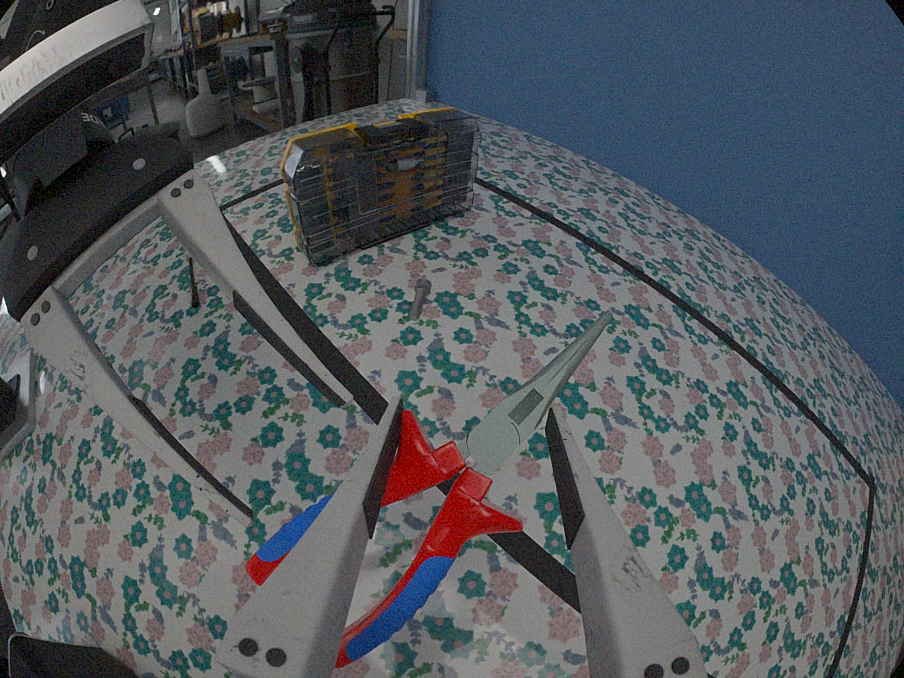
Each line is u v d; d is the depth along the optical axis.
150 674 0.117
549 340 0.342
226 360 0.298
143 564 0.173
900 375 0.305
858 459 0.257
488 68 0.685
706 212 0.544
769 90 0.325
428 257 0.406
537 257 0.423
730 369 0.338
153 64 7.272
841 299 0.390
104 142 0.087
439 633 0.183
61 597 0.122
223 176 0.532
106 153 0.089
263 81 2.471
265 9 2.465
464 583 0.206
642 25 0.411
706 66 0.383
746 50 0.311
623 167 0.622
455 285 0.380
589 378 0.318
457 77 0.755
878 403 0.319
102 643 0.115
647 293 0.403
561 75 0.587
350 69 1.374
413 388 0.298
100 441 0.225
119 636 0.127
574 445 0.120
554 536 0.229
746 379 0.331
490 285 0.384
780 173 0.393
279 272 0.376
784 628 0.154
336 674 0.157
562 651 0.175
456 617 0.191
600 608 0.066
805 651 0.128
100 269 0.368
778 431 0.288
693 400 0.309
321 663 0.054
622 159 0.613
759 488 0.248
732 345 0.363
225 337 0.314
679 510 0.240
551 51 0.564
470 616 0.191
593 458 0.269
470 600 0.199
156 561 0.178
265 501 0.226
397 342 0.327
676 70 0.427
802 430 0.288
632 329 0.362
